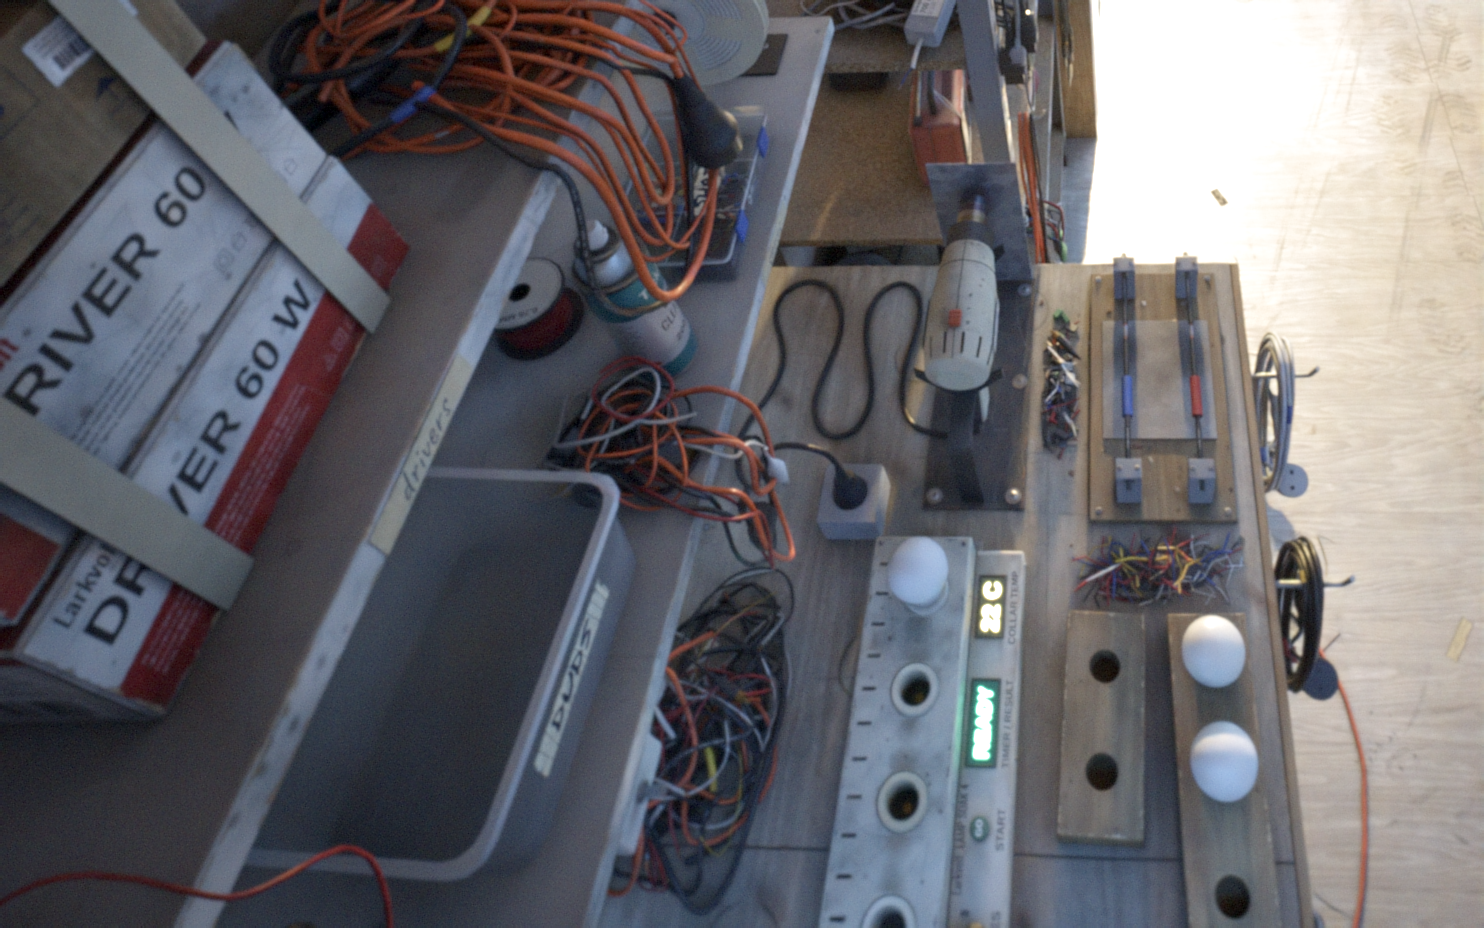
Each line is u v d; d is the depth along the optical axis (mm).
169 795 367
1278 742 1034
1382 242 2484
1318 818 1702
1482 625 1886
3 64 342
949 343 1112
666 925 966
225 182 418
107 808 366
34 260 351
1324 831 1689
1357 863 1657
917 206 1570
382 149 566
